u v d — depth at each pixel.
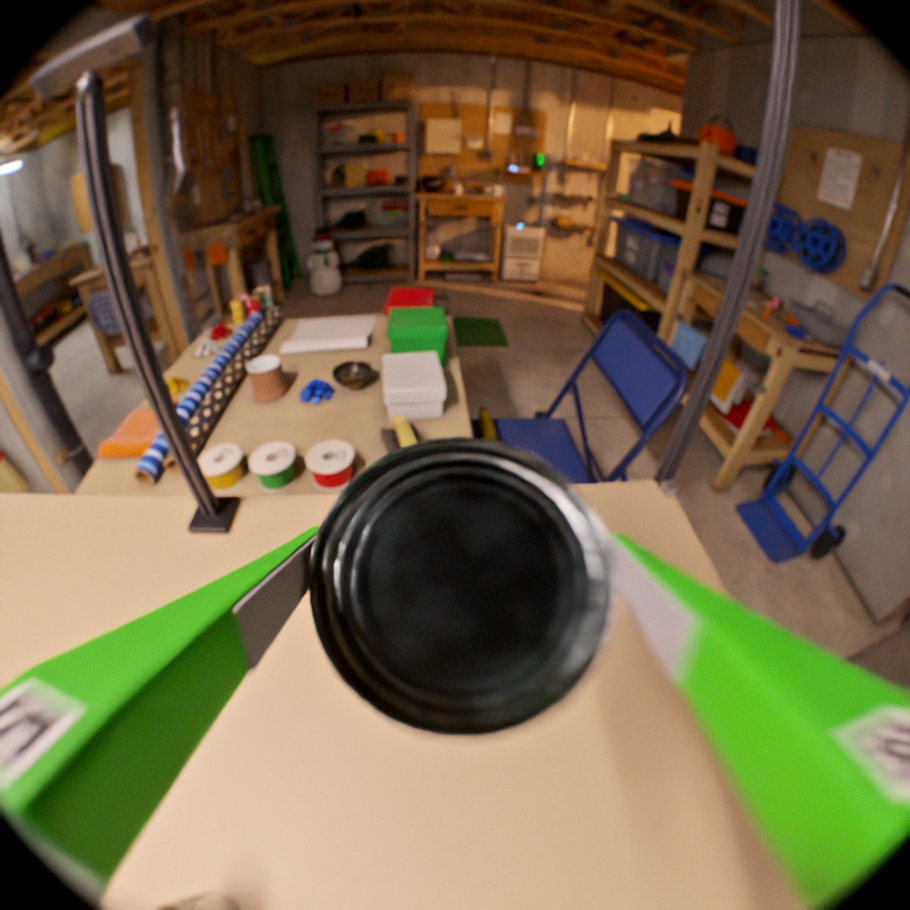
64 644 0.301
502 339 2.800
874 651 1.008
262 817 0.229
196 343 1.117
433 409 0.829
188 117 1.697
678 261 1.803
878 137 0.792
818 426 1.524
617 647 0.376
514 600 0.107
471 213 3.388
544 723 0.318
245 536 0.460
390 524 0.112
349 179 3.087
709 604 0.071
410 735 0.306
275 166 3.011
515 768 0.285
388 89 2.569
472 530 0.115
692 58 1.740
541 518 0.119
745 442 1.532
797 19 0.156
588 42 2.601
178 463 0.402
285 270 3.490
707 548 1.468
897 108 0.626
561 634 0.104
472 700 0.094
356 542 0.109
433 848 0.229
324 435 0.784
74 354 2.711
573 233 3.952
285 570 0.091
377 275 3.661
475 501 0.119
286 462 0.653
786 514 1.516
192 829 0.203
